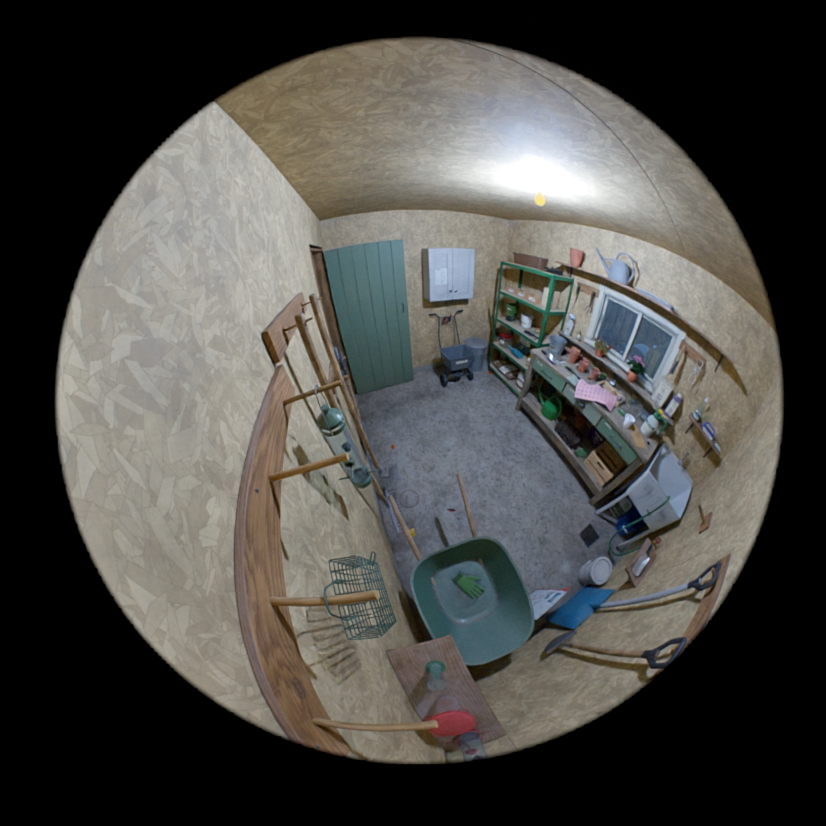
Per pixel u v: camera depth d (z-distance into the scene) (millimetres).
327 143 273
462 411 2677
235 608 85
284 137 156
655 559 477
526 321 2412
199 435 158
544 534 1435
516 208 1333
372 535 1015
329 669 118
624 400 1391
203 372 182
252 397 315
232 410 243
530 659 430
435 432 2444
